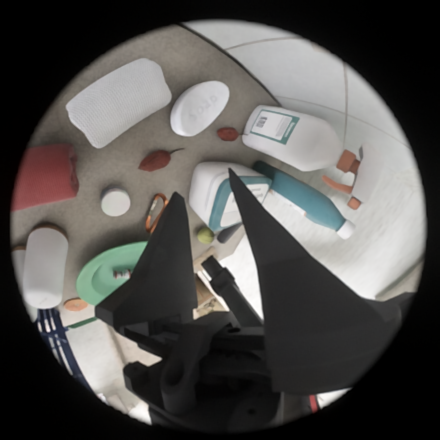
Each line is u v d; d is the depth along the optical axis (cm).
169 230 7.4
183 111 12.5
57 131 6.8
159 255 6.5
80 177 11.4
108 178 14.1
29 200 5.6
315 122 14.4
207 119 15.2
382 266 23.7
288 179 26.7
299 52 6.6
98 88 5.4
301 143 16.3
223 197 19.2
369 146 10.8
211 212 21.2
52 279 8.0
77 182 10.0
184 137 17.4
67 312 19.3
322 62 6.4
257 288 61.8
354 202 13.7
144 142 14.4
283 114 17.2
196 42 8.2
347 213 30.4
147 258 6.3
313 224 38.8
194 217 30.9
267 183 24.9
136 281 5.6
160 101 9.0
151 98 8.2
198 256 44.8
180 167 20.5
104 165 12.8
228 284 37.2
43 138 6.1
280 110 17.5
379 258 24.4
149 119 12.8
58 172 6.7
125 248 19.2
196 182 22.3
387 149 12.1
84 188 12.5
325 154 14.8
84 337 97.1
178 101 12.2
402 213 18.3
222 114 18.2
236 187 5.9
